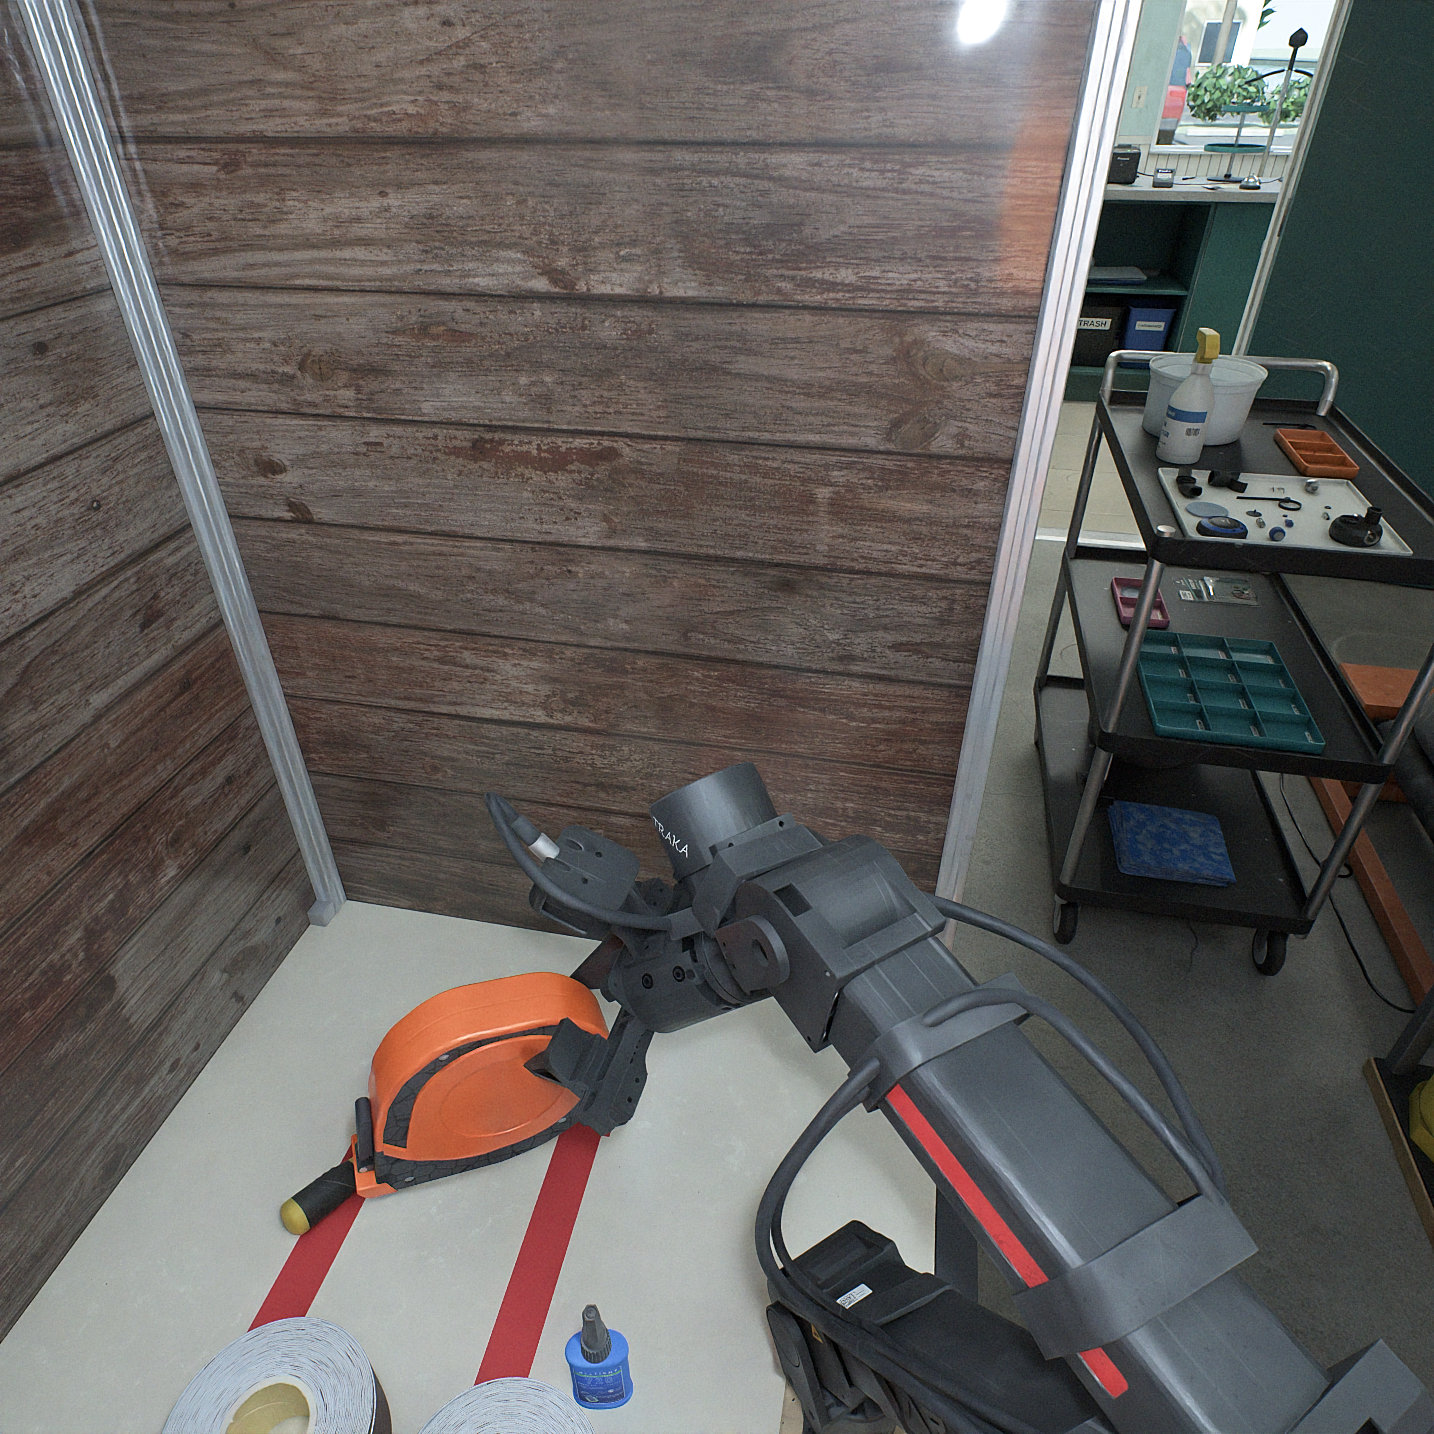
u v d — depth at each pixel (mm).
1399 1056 1590
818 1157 759
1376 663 2752
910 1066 359
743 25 506
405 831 916
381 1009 880
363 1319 664
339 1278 687
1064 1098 353
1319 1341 1314
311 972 916
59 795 649
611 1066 503
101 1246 706
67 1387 632
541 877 451
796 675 725
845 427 613
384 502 716
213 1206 730
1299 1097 1619
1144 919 1951
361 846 941
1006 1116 346
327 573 764
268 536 756
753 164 541
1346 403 2918
